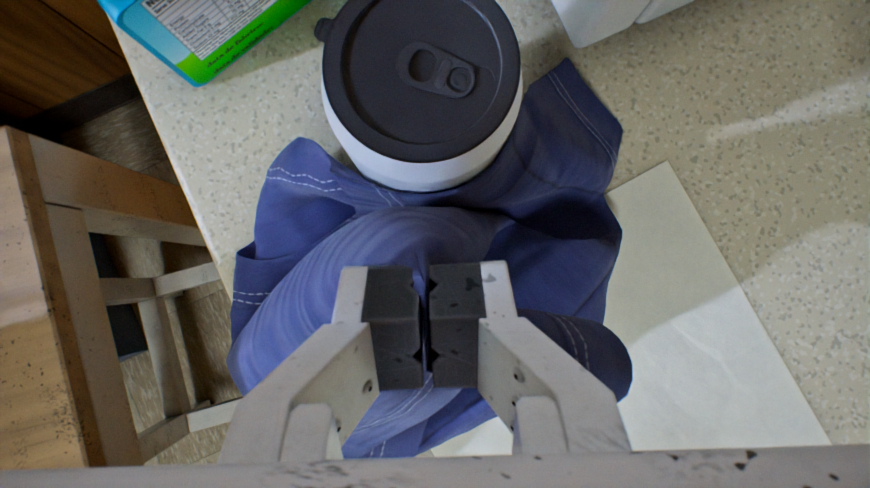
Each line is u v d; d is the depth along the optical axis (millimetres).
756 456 61
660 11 254
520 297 244
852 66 277
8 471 64
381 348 96
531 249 245
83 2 873
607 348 135
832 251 271
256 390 80
